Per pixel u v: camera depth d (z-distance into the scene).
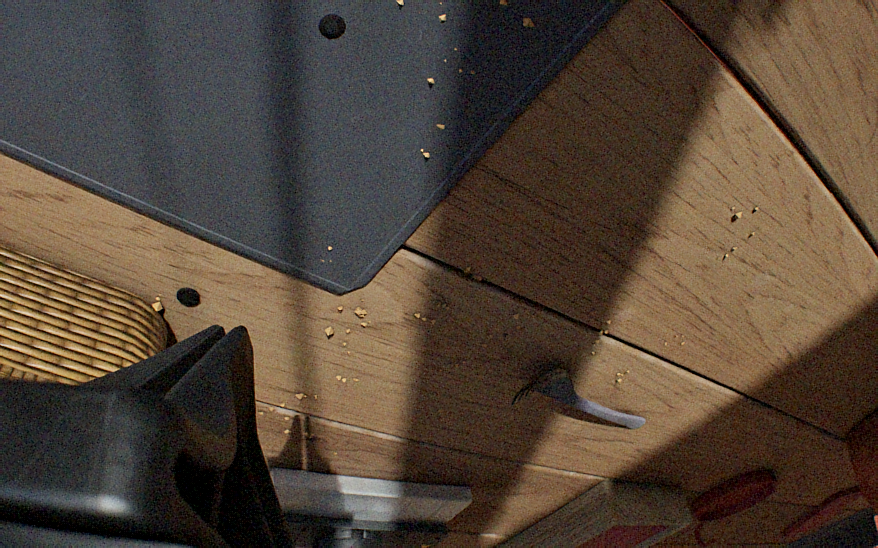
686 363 0.408
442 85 0.221
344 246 0.277
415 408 0.399
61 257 0.257
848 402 0.535
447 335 0.342
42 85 0.189
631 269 0.320
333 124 0.227
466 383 0.384
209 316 0.304
